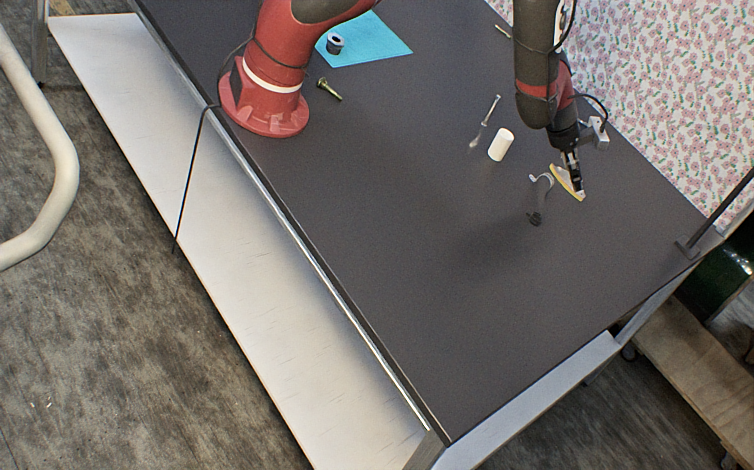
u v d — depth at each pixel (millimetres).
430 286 1334
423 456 1203
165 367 1806
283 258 1903
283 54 1336
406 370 1173
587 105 2178
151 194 1862
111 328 1817
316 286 1885
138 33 2301
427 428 1168
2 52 785
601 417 2341
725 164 1933
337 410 1653
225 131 1440
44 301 1789
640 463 2275
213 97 1444
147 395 1736
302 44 1322
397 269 1328
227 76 1491
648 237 1794
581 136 1571
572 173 1560
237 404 1821
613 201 1843
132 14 2357
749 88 1845
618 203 1847
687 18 1922
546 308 1434
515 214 1614
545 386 1991
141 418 1691
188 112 2142
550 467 2110
